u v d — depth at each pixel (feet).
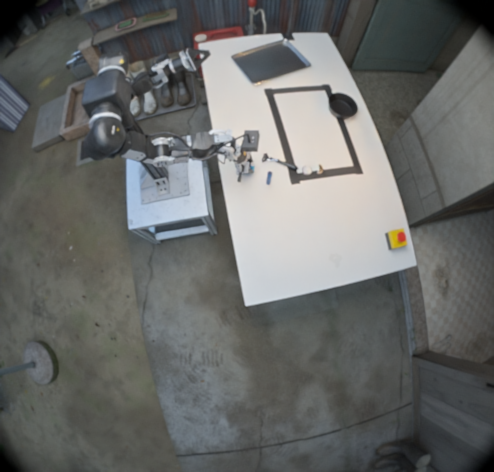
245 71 3.980
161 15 4.291
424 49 5.745
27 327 5.738
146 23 4.323
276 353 5.714
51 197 6.272
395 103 6.669
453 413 3.798
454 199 3.823
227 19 5.085
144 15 4.232
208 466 5.259
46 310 5.821
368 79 6.791
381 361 5.650
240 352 5.722
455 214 5.830
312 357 5.693
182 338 5.765
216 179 6.289
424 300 5.841
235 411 5.509
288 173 3.700
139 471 5.182
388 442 5.290
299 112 3.854
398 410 5.433
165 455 5.294
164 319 5.825
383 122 6.551
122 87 2.311
